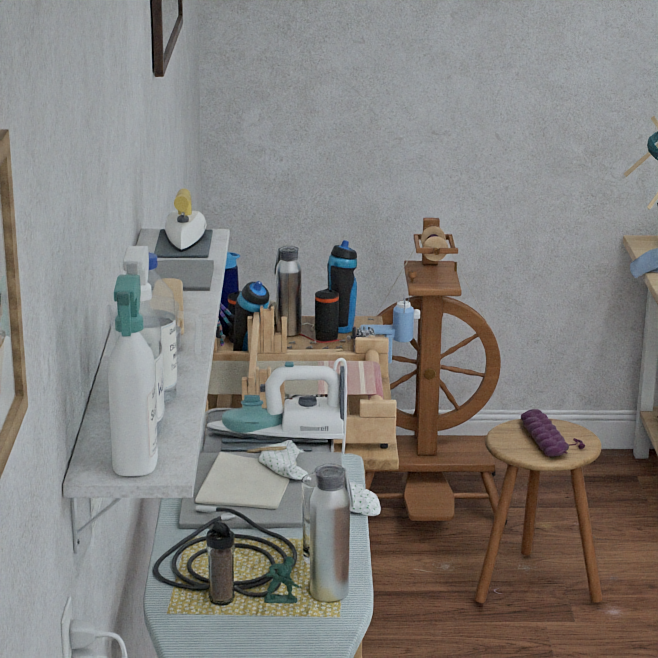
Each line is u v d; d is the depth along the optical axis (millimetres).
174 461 2243
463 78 4986
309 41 4917
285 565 2713
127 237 2967
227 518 2966
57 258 2134
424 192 5122
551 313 5307
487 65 4974
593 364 5386
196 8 4807
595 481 5267
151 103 3421
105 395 2443
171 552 2877
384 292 5248
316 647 2611
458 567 4729
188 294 2853
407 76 4974
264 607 2720
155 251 3044
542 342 5345
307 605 2729
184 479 2193
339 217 5140
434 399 4923
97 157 2540
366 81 4974
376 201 5126
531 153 5091
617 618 4492
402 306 4307
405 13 4899
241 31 4894
